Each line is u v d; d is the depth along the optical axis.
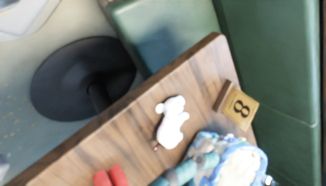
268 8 0.647
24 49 0.789
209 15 0.814
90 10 0.918
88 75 0.918
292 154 1.052
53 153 0.295
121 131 0.341
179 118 0.388
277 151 1.136
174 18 0.703
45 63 0.831
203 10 0.787
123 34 0.605
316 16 0.608
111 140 0.332
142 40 0.638
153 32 0.659
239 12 0.734
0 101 0.771
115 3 0.596
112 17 0.580
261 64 0.816
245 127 0.440
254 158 0.508
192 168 0.183
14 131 0.817
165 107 0.372
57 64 0.856
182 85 0.414
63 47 0.864
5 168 0.104
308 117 0.816
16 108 0.807
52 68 0.847
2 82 0.765
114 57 1.009
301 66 0.694
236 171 0.511
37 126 0.866
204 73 0.452
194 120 0.459
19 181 0.270
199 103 0.460
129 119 0.347
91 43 0.931
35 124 0.860
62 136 0.939
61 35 0.862
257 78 0.883
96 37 0.944
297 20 0.606
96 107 0.781
